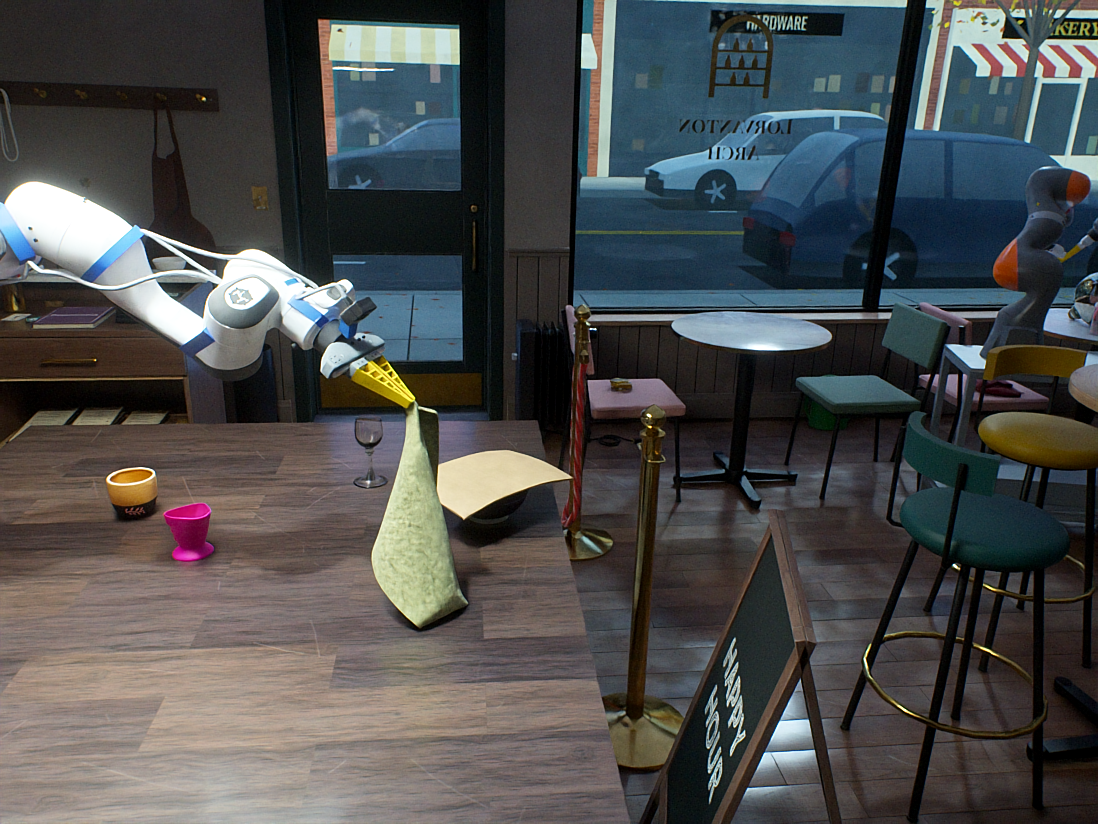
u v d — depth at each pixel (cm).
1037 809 235.0
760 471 427.0
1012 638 308.6
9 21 408.2
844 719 260.8
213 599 155.4
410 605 147.1
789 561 170.5
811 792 237.6
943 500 230.6
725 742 174.8
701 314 428.3
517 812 111.0
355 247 478.6
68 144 427.2
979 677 287.2
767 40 466.2
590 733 124.9
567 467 439.4
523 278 474.3
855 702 257.1
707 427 497.9
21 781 114.8
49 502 190.0
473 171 473.0
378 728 124.9
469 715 127.9
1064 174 364.3
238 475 205.1
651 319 489.0
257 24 420.0
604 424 498.5
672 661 290.3
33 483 198.8
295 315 144.1
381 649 142.4
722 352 501.8
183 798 112.3
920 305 429.3
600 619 312.3
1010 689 281.9
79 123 424.8
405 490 146.5
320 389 501.8
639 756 245.3
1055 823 230.8
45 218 135.0
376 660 139.7
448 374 507.8
